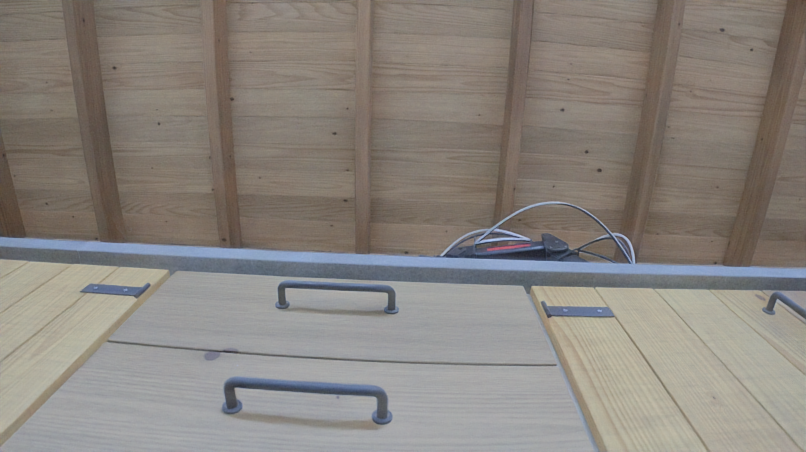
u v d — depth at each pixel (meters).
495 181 2.332
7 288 0.667
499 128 2.234
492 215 2.398
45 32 2.058
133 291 0.680
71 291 0.672
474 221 2.411
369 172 2.248
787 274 0.772
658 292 0.753
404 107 2.203
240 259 0.761
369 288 0.656
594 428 0.470
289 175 2.332
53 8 2.017
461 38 2.083
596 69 2.120
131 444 0.410
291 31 2.078
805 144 2.222
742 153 2.250
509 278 0.768
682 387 0.521
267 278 0.751
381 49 2.105
